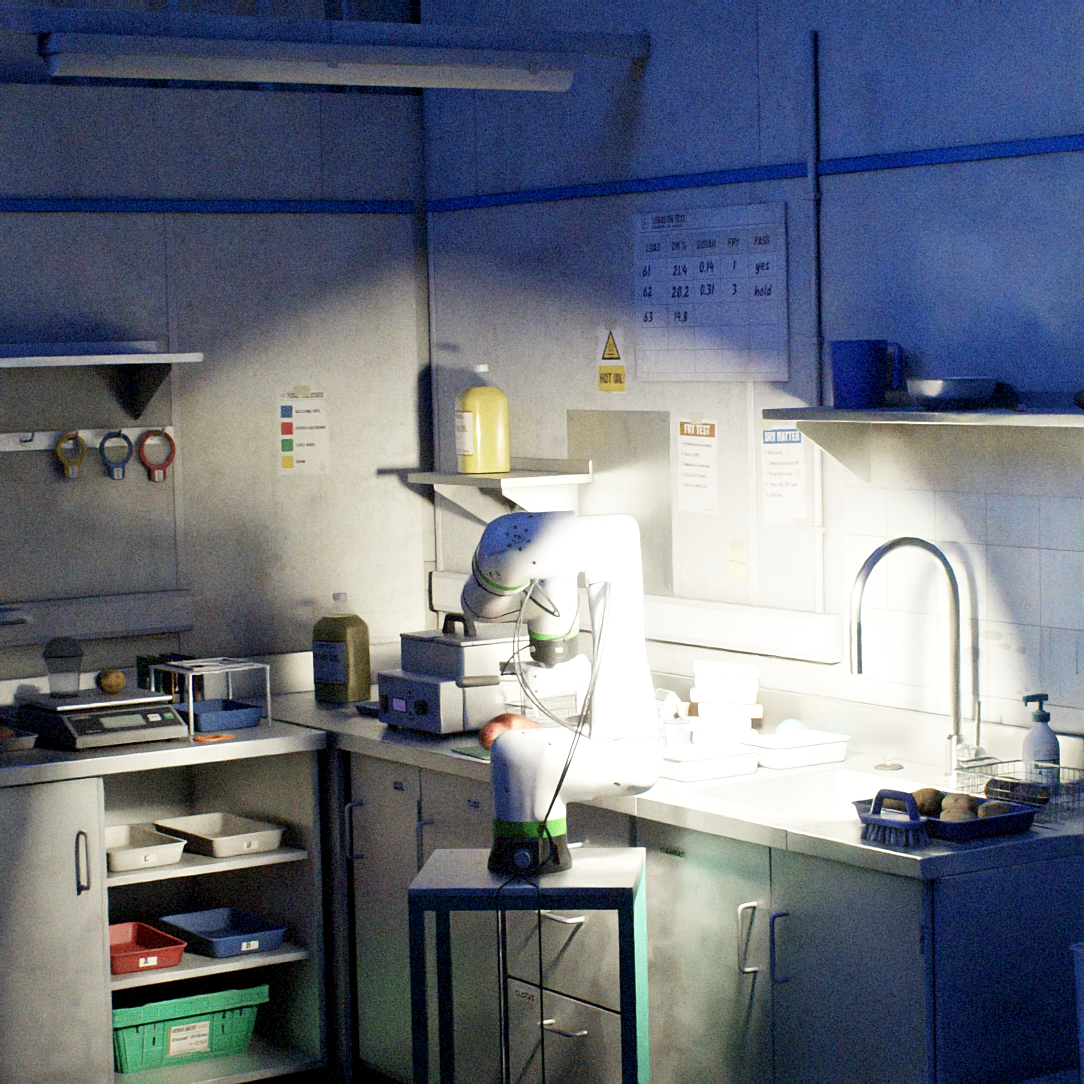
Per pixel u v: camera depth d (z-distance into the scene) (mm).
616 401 6505
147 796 6794
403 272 7144
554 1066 5672
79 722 6103
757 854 5055
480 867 5097
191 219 6807
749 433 6085
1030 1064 4802
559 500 6631
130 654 6779
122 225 6707
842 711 5832
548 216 6694
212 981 6655
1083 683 5273
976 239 5444
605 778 5038
